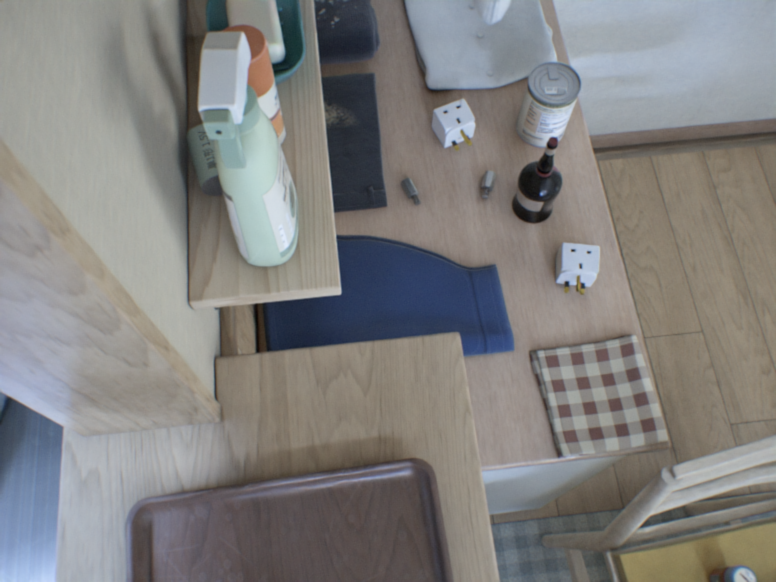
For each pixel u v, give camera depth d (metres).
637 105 1.894
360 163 1.108
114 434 0.700
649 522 1.650
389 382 0.723
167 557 0.651
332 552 0.654
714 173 2.018
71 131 0.402
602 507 1.666
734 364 1.802
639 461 1.707
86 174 0.419
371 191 1.086
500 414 0.976
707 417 1.750
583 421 0.967
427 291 1.034
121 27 0.522
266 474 0.687
